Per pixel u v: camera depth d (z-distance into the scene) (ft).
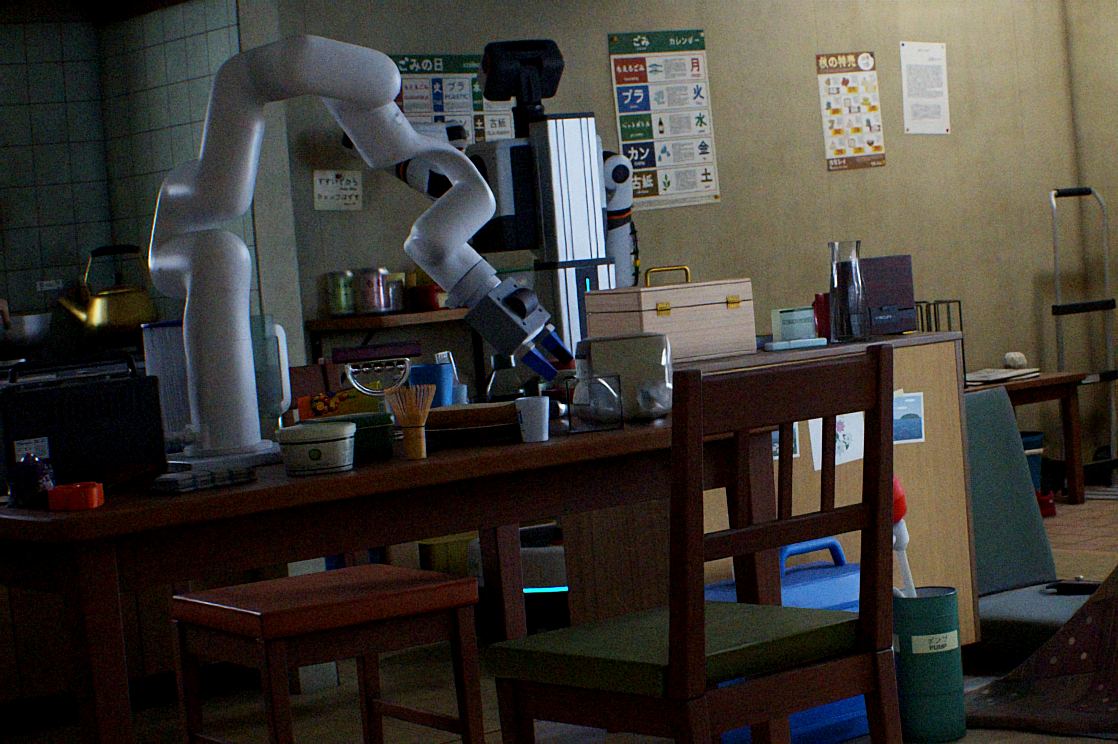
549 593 18.743
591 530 15.546
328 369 14.173
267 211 17.736
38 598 17.025
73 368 17.273
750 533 10.291
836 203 24.809
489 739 15.895
